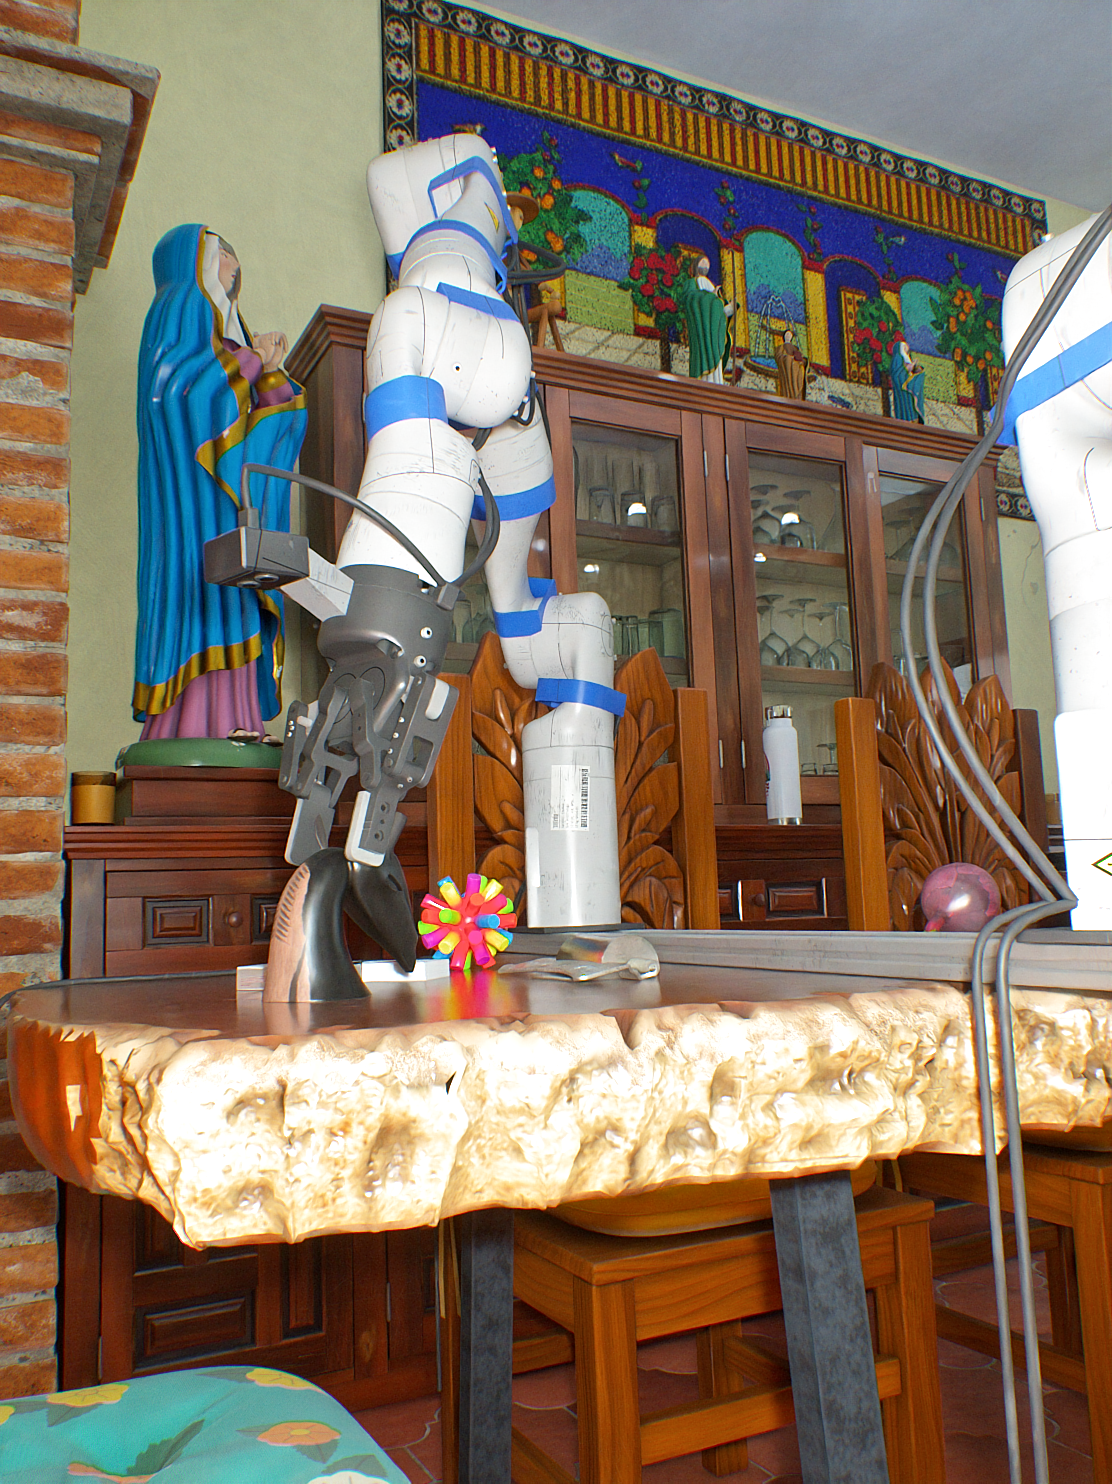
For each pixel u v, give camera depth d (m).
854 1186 1.425
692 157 3.187
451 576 0.721
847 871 2.033
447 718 0.669
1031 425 0.558
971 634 3.085
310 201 2.671
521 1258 1.421
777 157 3.328
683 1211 1.314
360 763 0.674
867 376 3.376
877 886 2.017
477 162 0.953
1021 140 3.565
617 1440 1.240
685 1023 0.522
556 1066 0.477
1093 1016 0.605
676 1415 1.289
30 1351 1.678
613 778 1.197
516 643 1.195
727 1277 1.332
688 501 2.717
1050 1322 2.315
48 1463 0.681
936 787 2.120
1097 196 3.869
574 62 3.050
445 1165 0.461
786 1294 0.681
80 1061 0.534
